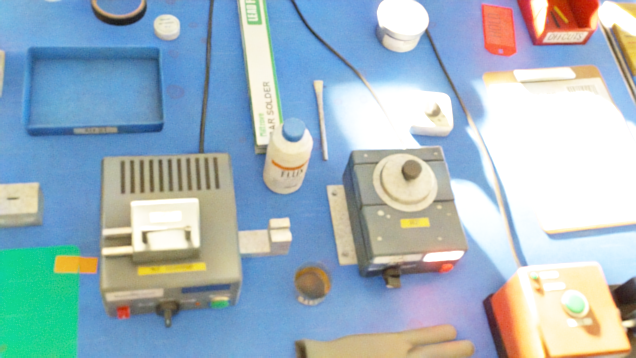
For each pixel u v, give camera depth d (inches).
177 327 36.83
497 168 45.41
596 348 34.34
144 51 44.48
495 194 44.37
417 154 40.86
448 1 52.41
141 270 33.94
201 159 37.59
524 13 52.55
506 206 44.05
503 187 44.74
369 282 39.90
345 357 37.08
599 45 52.62
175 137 42.61
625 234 44.45
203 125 42.99
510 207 44.06
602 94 49.98
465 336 39.23
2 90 42.29
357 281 39.81
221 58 46.23
